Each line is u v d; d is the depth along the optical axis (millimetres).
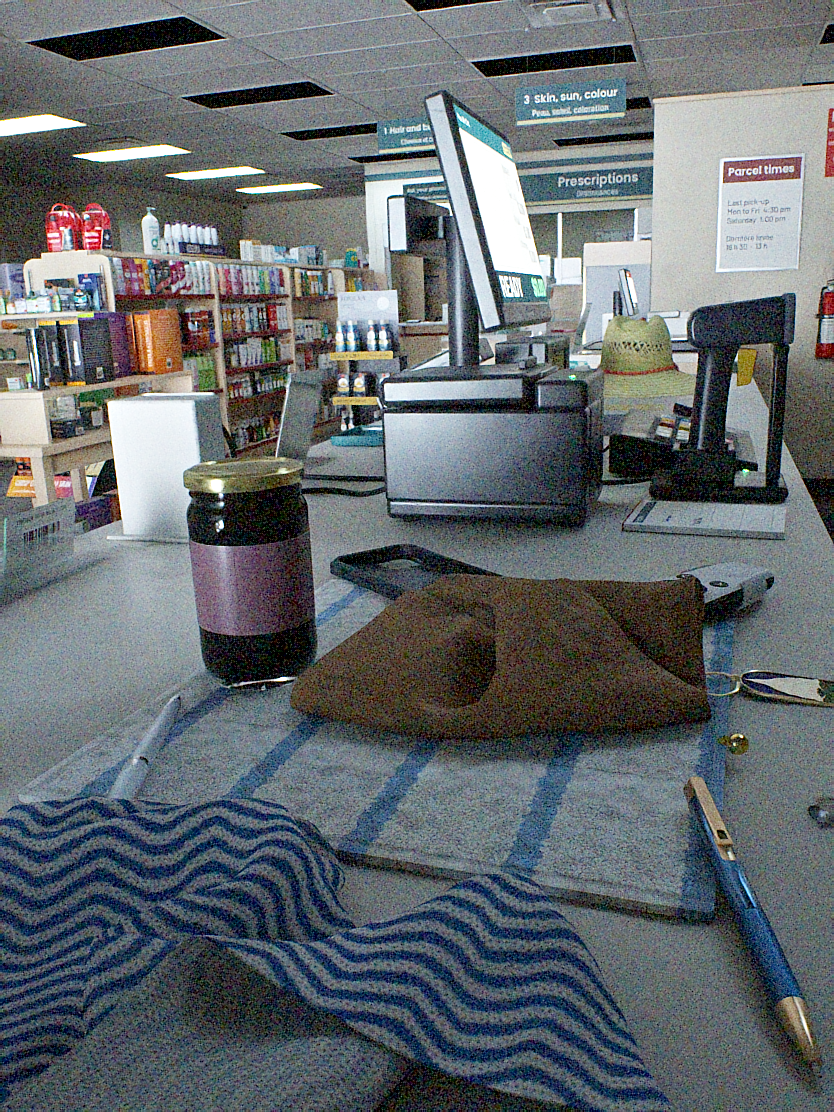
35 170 10588
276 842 314
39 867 320
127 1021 242
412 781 403
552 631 451
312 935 295
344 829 368
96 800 361
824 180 4774
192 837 330
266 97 7488
